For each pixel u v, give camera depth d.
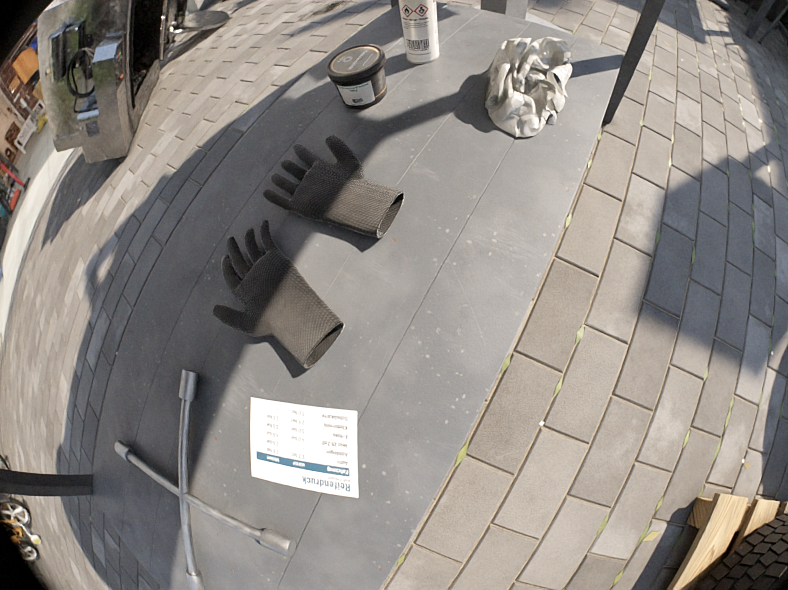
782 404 0.506
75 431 0.402
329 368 0.351
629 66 0.573
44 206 0.725
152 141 0.769
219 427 0.317
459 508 0.465
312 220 0.416
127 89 0.608
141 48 0.725
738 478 0.457
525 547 0.438
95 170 0.756
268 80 0.825
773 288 0.606
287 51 0.886
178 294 0.375
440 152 0.454
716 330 0.573
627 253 0.625
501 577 0.416
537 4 0.994
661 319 0.580
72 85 0.369
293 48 0.889
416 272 0.392
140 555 0.202
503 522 0.457
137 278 0.588
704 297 0.596
